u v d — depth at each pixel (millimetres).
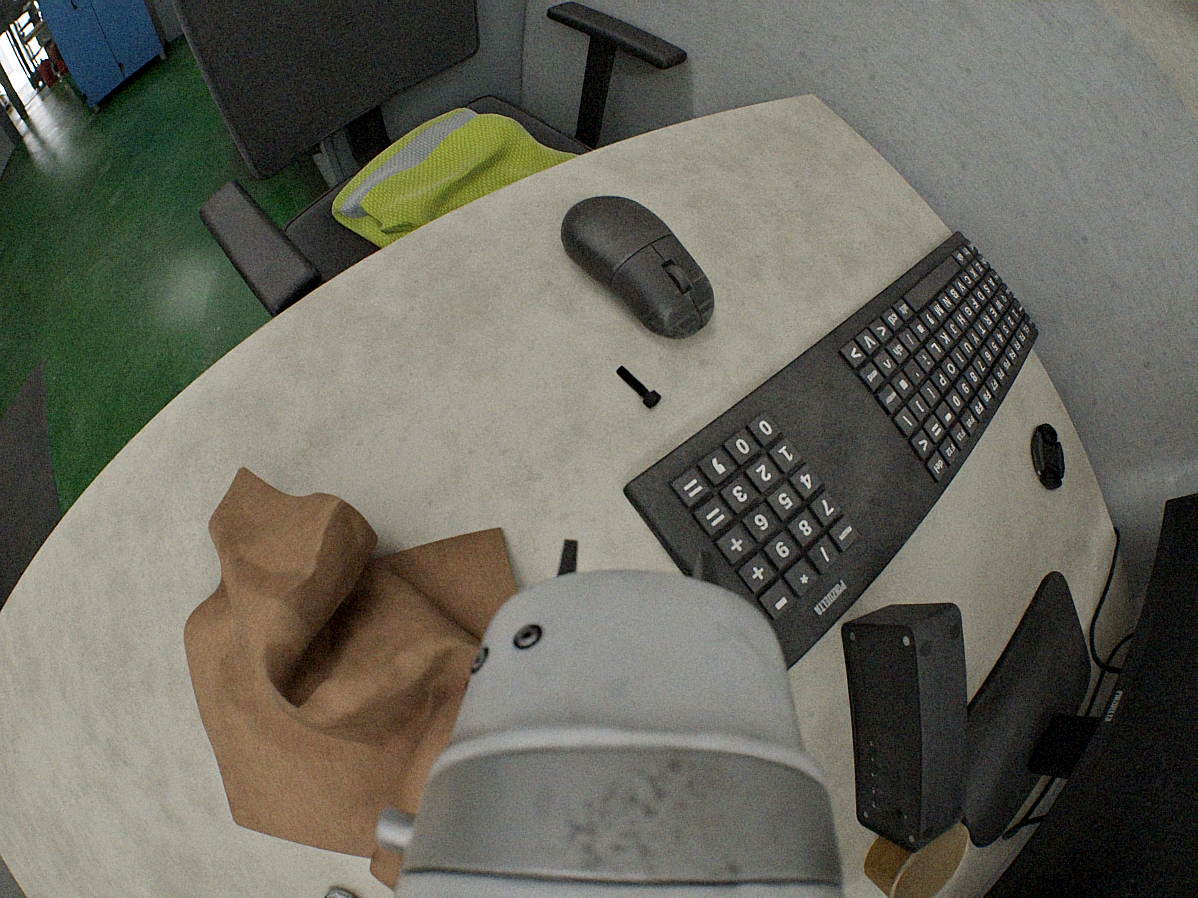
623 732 60
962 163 341
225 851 168
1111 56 112
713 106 571
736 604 107
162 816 162
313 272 368
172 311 997
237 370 255
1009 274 368
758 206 340
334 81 477
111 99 1234
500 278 293
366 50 472
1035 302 354
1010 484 311
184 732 190
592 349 288
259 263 360
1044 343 367
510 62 811
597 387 282
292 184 1147
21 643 160
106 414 891
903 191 384
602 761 56
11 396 805
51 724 150
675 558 253
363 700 164
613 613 97
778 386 287
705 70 532
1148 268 203
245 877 165
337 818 190
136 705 185
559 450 270
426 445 261
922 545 285
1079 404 352
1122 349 272
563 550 138
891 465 278
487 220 304
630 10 536
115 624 197
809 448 276
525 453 267
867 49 336
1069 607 280
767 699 84
